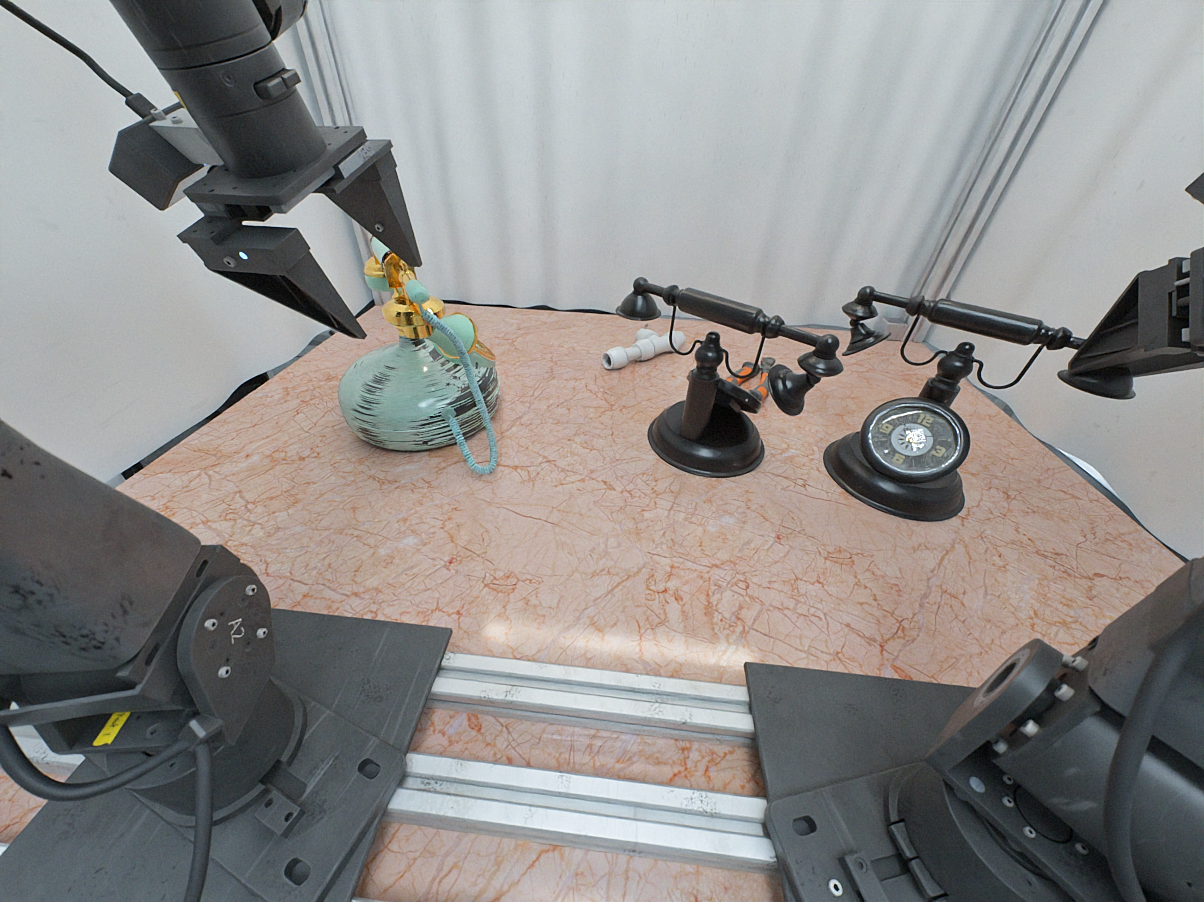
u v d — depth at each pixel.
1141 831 0.152
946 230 0.787
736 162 0.783
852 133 0.734
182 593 0.189
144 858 0.227
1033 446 0.610
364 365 0.560
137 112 0.290
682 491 0.514
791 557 0.442
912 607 0.401
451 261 0.944
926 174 0.759
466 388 0.548
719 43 0.684
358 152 0.305
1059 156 0.648
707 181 0.796
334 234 0.828
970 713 0.200
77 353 0.459
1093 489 0.541
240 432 0.578
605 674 0.315
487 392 0.573
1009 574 0.434
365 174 0.335
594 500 0.498
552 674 0.313
